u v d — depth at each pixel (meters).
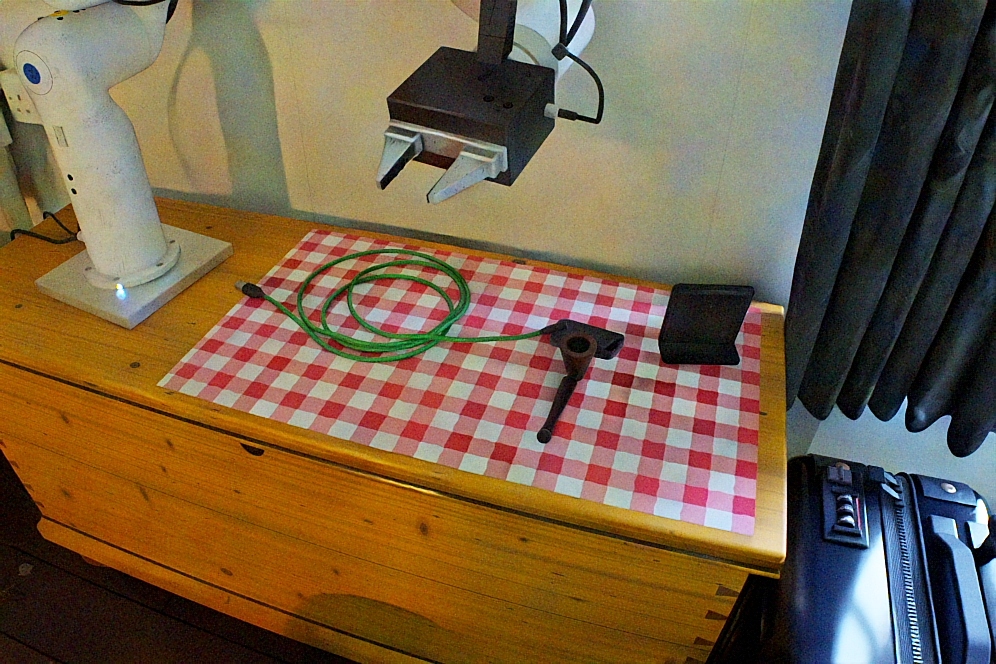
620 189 0.856
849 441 0.976
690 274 0.896
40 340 0.745
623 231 0.889
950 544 0.564
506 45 0.552
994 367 0.682
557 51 0.585
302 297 0.820
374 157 0.932
